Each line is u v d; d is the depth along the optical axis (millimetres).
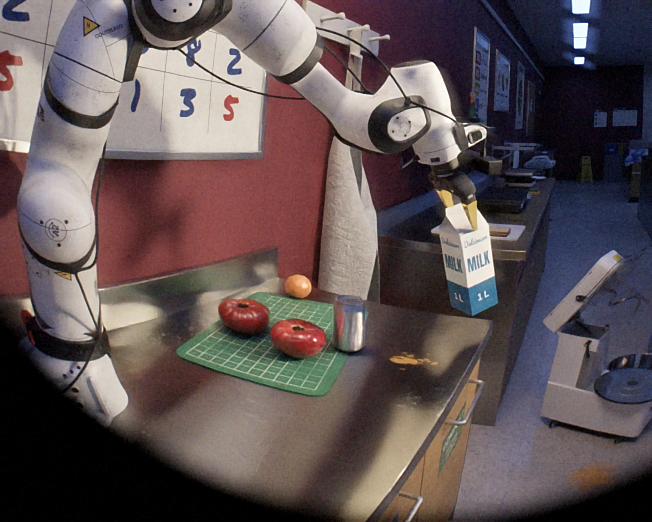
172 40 537
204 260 926
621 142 10136
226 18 617
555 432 1275
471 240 801
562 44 8000
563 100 10855
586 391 1306
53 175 400
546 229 3424
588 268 3702
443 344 821
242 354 663
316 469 362
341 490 322
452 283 814
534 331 2434
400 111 735
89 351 367
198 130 964
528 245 1693
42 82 593
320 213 1458
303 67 692
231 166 1074
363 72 1824
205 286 881
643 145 7628
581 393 1311
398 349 789
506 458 1122
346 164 1484
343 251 1371
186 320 750
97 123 473
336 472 361
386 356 752
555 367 1452
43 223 342
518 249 1629
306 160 1407
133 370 488
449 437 672
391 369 697
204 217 955
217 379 552
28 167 435
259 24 632
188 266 872
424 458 523
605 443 1117
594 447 1105
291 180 1319
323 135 1516
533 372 1878
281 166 1278
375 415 526
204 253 931
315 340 696
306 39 674
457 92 3179
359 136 754
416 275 1691
